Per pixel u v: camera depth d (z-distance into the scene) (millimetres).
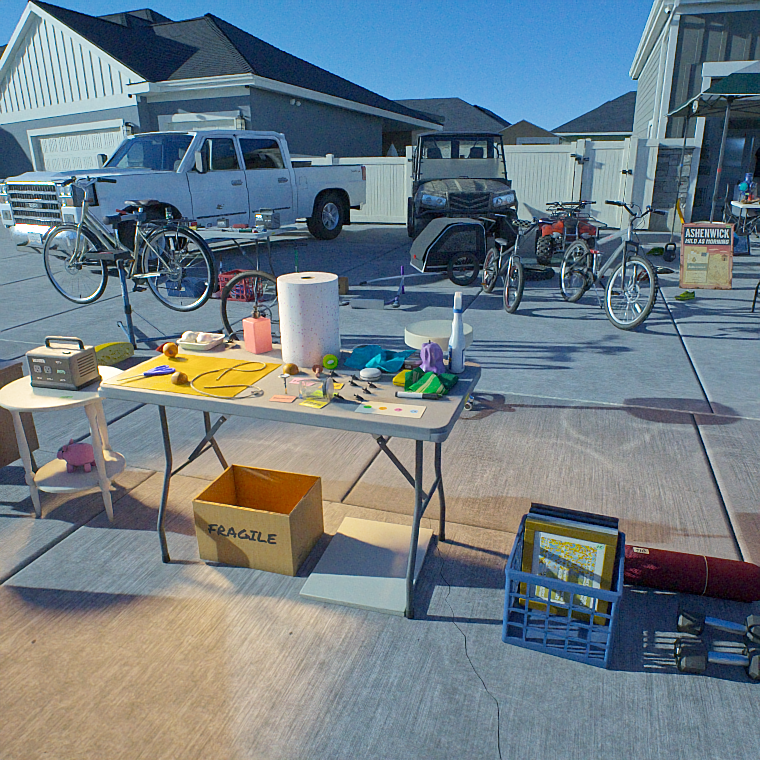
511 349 4844
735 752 1558
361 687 1776
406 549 2365
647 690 1749
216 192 8905
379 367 2153
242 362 2268
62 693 1760
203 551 2338
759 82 6267
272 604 2113
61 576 2262
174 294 6825
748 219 14144
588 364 4479
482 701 1724
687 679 1783
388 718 1675
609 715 1673
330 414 1806
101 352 4508
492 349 4850
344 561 2299
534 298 6543
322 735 1627
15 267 8893
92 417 2433
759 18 10486
